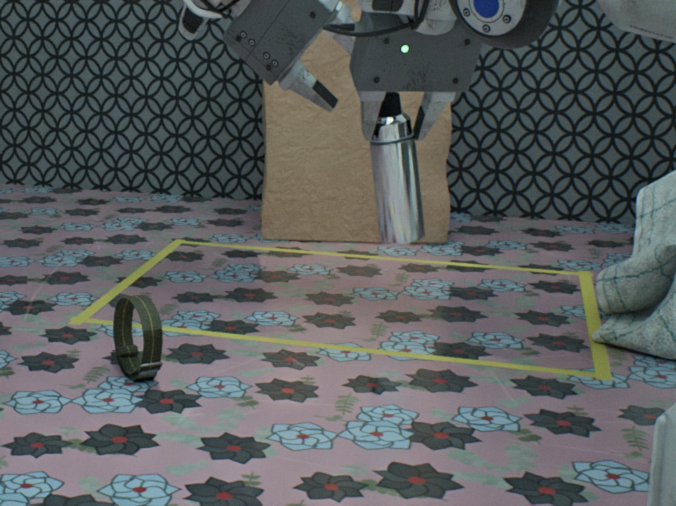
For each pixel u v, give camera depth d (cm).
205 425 98.4
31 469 89.6
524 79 181.3
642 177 177.4
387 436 96.2
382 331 124.7
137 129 202.8
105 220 180.9
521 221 181.0
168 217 183.3
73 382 108.8
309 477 88.3
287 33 131.9
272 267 152.0
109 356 116.2
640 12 69.0
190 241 166.7
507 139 183.1
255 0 131.5
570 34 178.5
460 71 126.8
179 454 92.5
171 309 132.7
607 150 178.6
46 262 154.3
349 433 96.8
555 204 181.9
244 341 121.1
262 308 133.2
